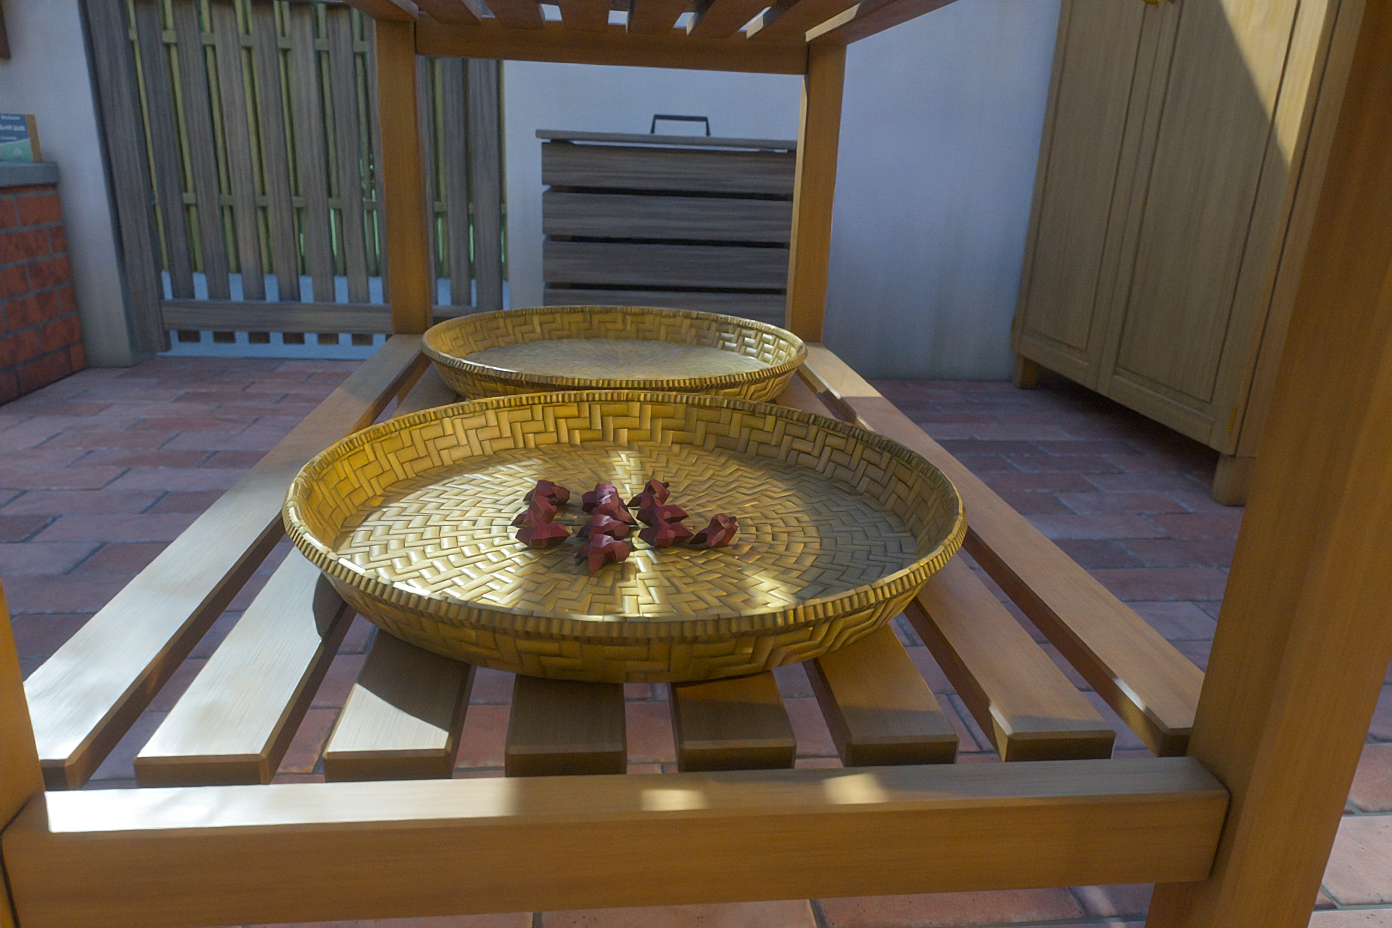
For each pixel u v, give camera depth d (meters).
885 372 2.736
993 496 0.623
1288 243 1.655
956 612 0.460
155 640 0.405
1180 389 1.918
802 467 0.645
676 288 2.057
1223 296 1.788
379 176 2.467
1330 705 0.323
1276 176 1.649
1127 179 2.109
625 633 0.354
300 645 0.406
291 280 2.527
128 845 0.301
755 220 2.010
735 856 0.327
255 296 2.531
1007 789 0.338
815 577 0.478
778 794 0.330
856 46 2.446
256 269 2.509
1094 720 0.375
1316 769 0.331
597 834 0.318
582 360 0.941
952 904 0.815
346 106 2.406
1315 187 1.628
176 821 0.305
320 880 0.312
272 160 2.429
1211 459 2.111
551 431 0.671
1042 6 2.462
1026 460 2.048
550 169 1.935
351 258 2.525
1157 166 2.007
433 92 4.539
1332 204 0.298
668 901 0.330
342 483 0.536
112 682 0.373
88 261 2.420
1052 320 2.453
